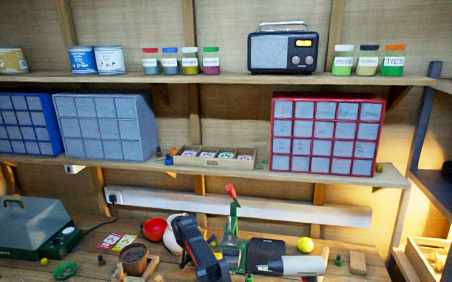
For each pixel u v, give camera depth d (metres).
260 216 1.405
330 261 1.247
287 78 0.963
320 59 1.146
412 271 1.165
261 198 1.400
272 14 1.122
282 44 0.990
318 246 1.338
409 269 1.175
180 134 1.382
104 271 1.214
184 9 1.141
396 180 1.042
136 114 1.157
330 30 1.068
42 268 1.240
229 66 1.224
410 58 1.085
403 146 1.203
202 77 1.025
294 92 1.140
